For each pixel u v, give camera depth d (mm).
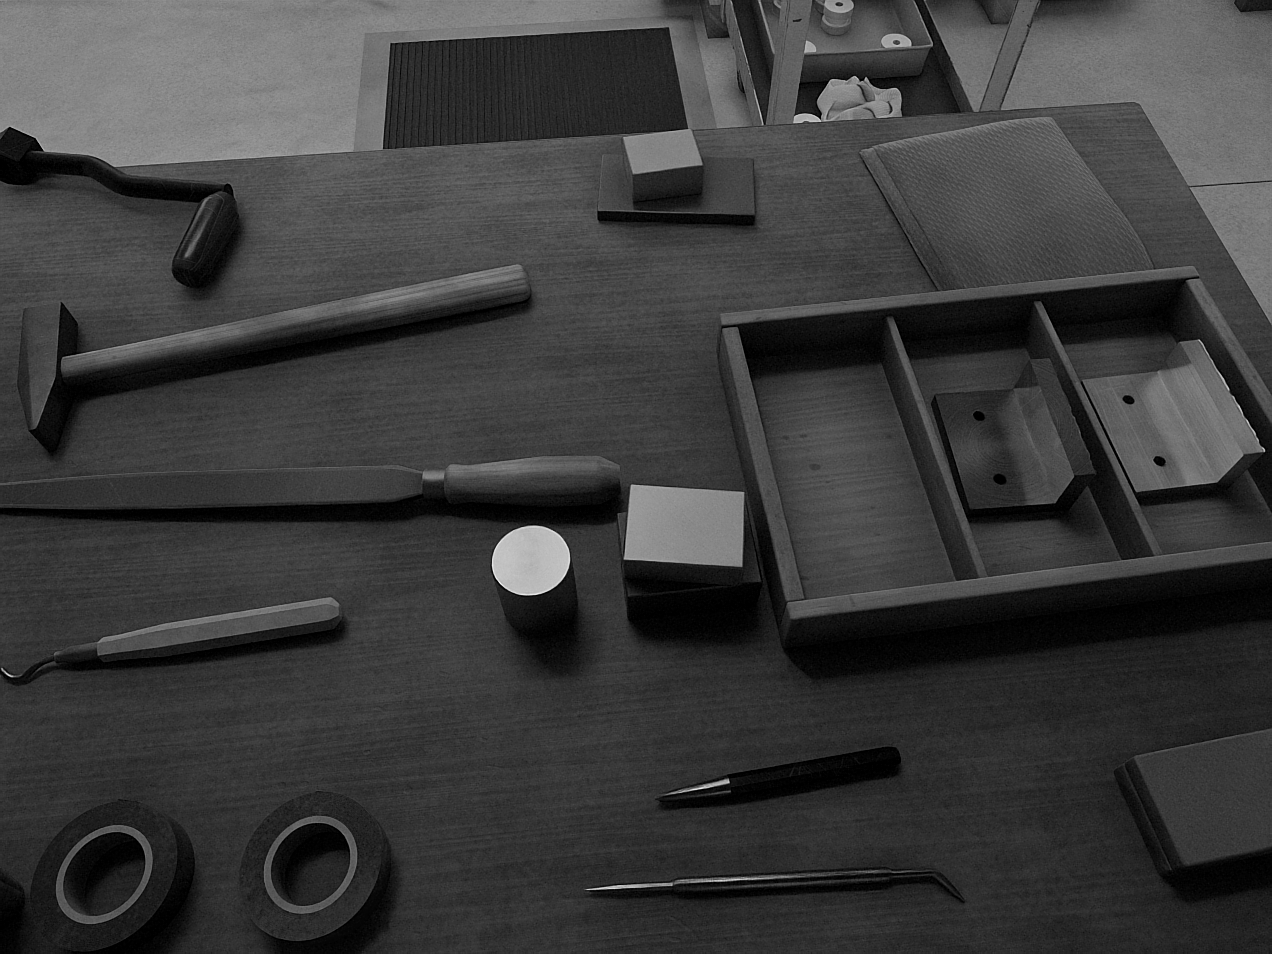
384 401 578
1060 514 530
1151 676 485
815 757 462
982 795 453
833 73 1887
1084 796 453
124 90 2170
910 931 421
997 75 1642
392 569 517
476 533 529
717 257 643
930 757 463
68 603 505
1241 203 1978
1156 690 481
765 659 489
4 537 527
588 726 470
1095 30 2303
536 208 669
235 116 2121
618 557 521
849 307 566
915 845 441
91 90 2169
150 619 500
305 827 430
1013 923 423
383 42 2247
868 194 677
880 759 452
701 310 618
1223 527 526
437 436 564
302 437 563
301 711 474
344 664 487
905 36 1896
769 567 497
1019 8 1538
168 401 577
